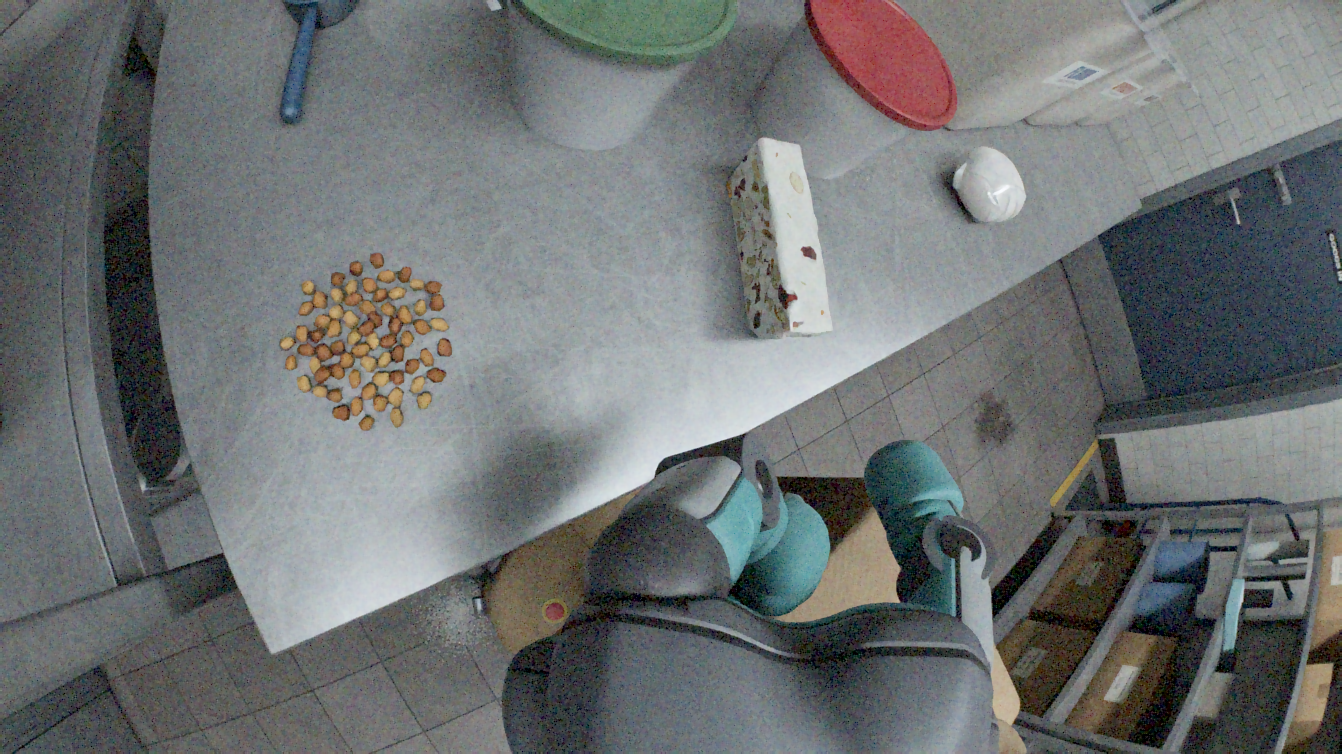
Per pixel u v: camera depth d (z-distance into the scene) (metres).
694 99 0.350
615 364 0.301
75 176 0.148
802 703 0.063
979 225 0.455
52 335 0.142
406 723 0.944
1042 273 2.025
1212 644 0.707
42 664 0.055
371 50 0.268
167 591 0.170
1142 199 1.468
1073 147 0.611
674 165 0.335
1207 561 1.077
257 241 0.234
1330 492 0.778
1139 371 1.895
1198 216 1.357
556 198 0.302
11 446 0.117
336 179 0.255
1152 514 1.356
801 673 0.066
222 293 0.223
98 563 0.144
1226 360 1.423
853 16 0.277
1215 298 1.404
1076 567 1.501
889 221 0.403
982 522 1.638
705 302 0.328
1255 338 1.243
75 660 0.078
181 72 0.212
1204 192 1.283
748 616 0.073
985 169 0.401
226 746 0.752
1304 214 0.787
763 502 0.109
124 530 0.156
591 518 0.911
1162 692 0.837
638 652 0.064
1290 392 1.015
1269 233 1.022
